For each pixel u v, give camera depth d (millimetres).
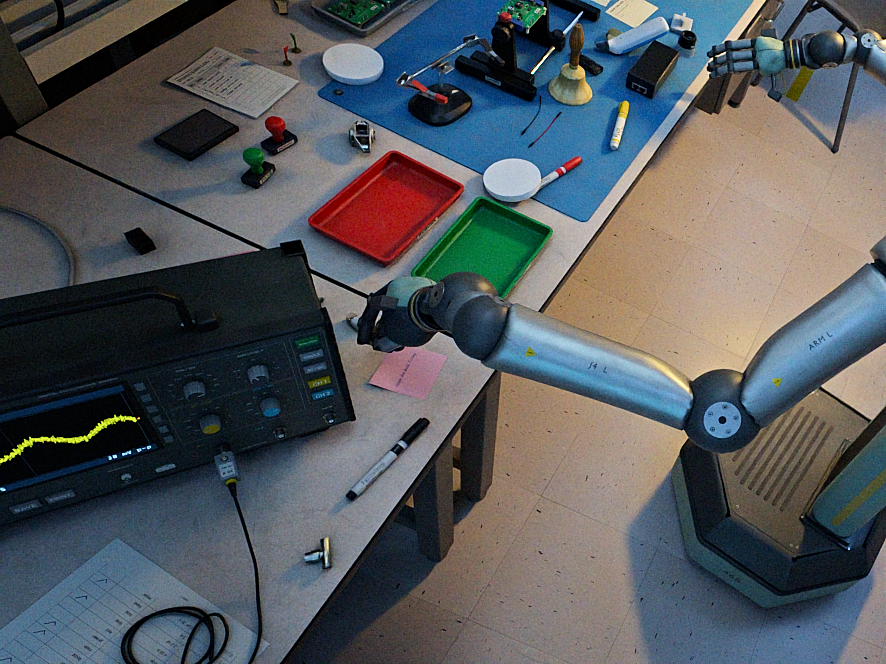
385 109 1377
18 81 1110
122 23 1221
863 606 2010
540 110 1500
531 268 1298
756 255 2559
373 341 1060
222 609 901
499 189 1336
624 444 2038
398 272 1213
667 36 1755
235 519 956
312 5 1429
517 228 1329
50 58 1139
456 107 1413
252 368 888
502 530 1818
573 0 1675
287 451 1018
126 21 1226
